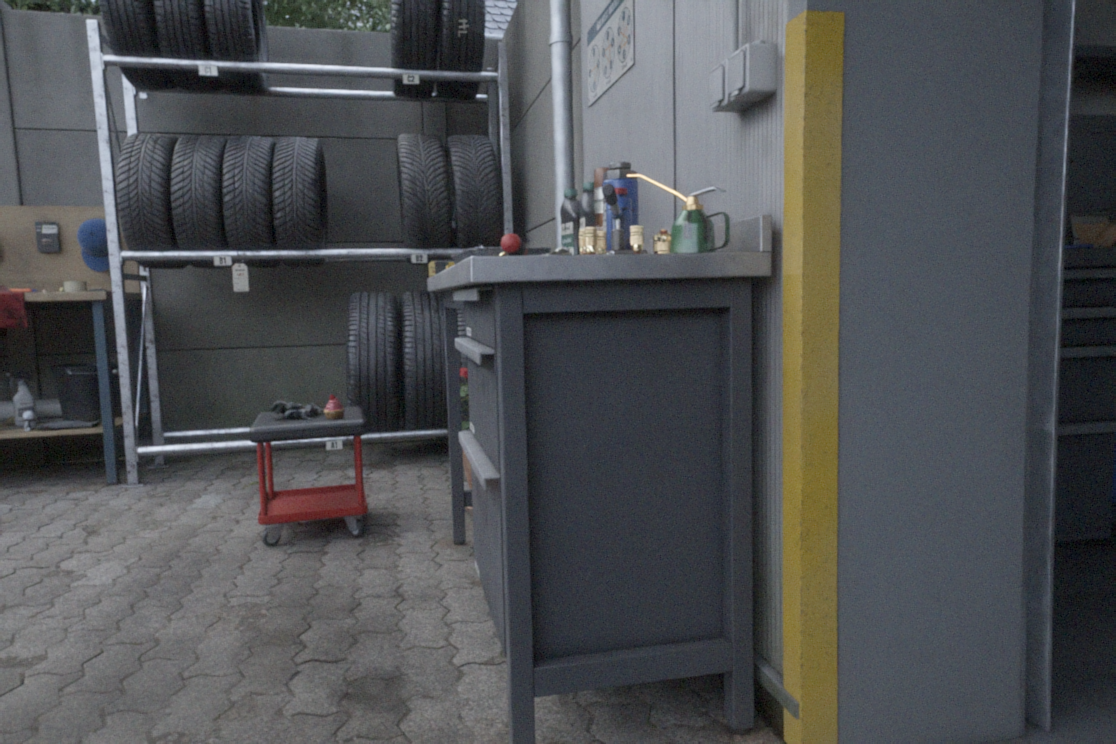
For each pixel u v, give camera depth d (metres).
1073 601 1.942
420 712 1.486
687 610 1.382
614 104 2.164
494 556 1.418
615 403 1.319
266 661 1.717
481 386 1.501
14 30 3.748
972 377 1.284
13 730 1.483
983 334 1.282
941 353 1.268
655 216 1.881
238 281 3.406
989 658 1.340
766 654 1.417
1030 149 1.269
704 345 1.344
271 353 4.117
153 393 3.763
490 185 3.535
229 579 2.231
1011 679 1.353
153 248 3.357
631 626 1.361
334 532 2.650
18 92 3.773
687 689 1.546
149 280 3.716
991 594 1.330
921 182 1.233
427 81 3.596
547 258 1.201
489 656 1.708
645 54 1.903
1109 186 2.496
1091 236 2.035
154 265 3.482
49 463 4.009
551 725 1.428
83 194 3.867
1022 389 1.307
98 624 1.951
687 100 1.657
